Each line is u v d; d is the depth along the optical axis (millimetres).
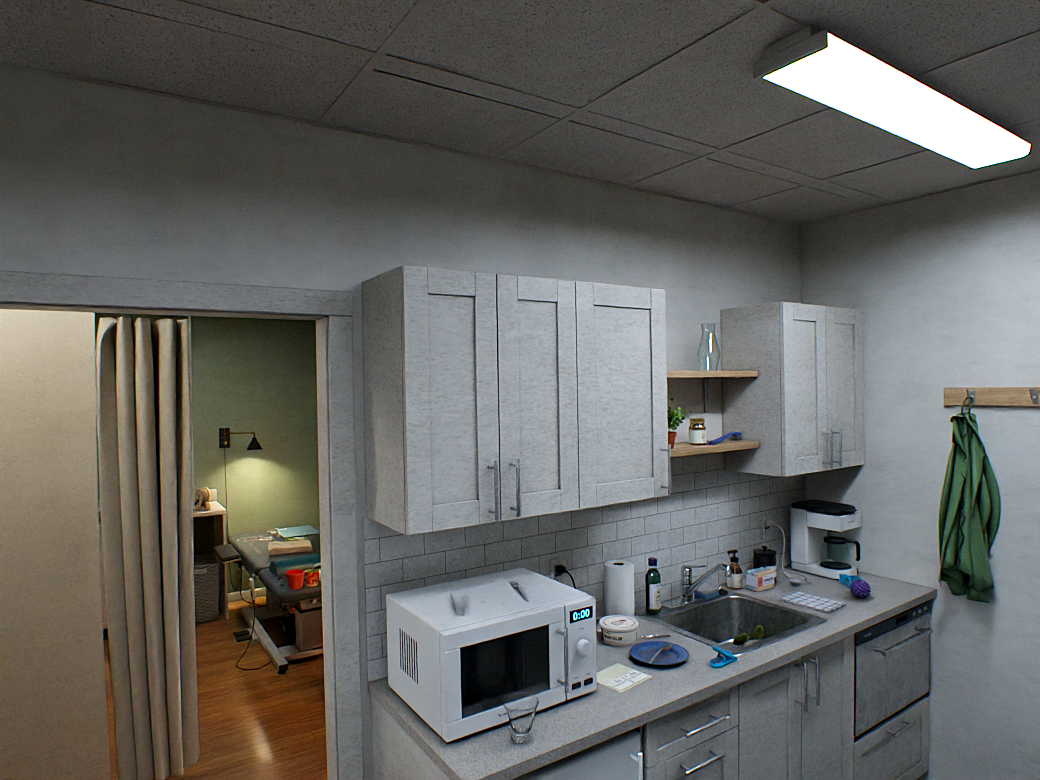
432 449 1756
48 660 2441
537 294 1942
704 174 2429
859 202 2830
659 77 1649
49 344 2459
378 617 1983
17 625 2389
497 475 1808
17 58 1454
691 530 2759
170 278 1683
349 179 1954
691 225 2789
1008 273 2468
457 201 2158
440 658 1608
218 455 5446
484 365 1839
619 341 2133
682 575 2615
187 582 2711
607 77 1646
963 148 1980
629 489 2141
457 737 1605
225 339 5484
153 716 2607
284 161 1847
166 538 2655
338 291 1918
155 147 1664
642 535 2600
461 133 1998
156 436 2784
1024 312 2426
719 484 2861
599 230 2500
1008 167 2349
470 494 1819
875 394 2923
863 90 1581
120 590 2586
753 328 2737
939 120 1763
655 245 2667
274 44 1445
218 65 1534
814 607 2503
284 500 5744
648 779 1785
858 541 2997
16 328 2400
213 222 1742
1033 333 2402
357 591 1941
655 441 2209
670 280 2714
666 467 2238
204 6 1288
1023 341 2430
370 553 1972
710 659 2078
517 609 1760
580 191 2450
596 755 1682
